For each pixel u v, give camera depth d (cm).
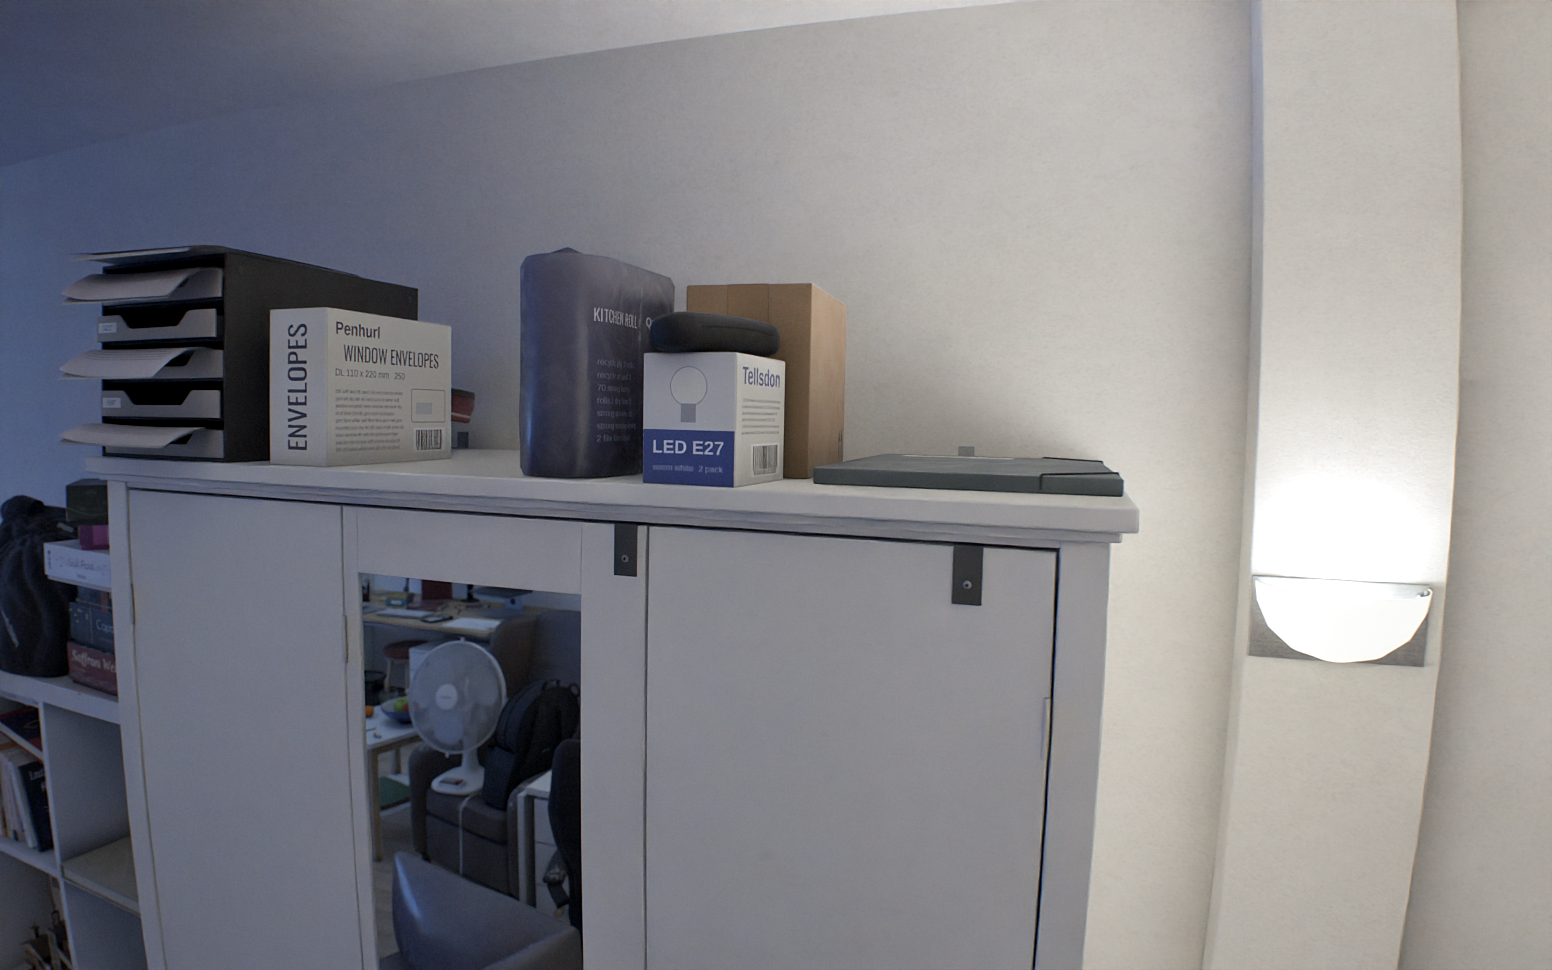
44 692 147.5
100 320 111.4
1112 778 129.8
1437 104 104.9
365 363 107.5
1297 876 114.8
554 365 90.8
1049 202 128.7
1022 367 131.1
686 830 89.5
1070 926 77.7
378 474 96.9
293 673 105.5
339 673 103.0
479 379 161.1
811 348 97.3
